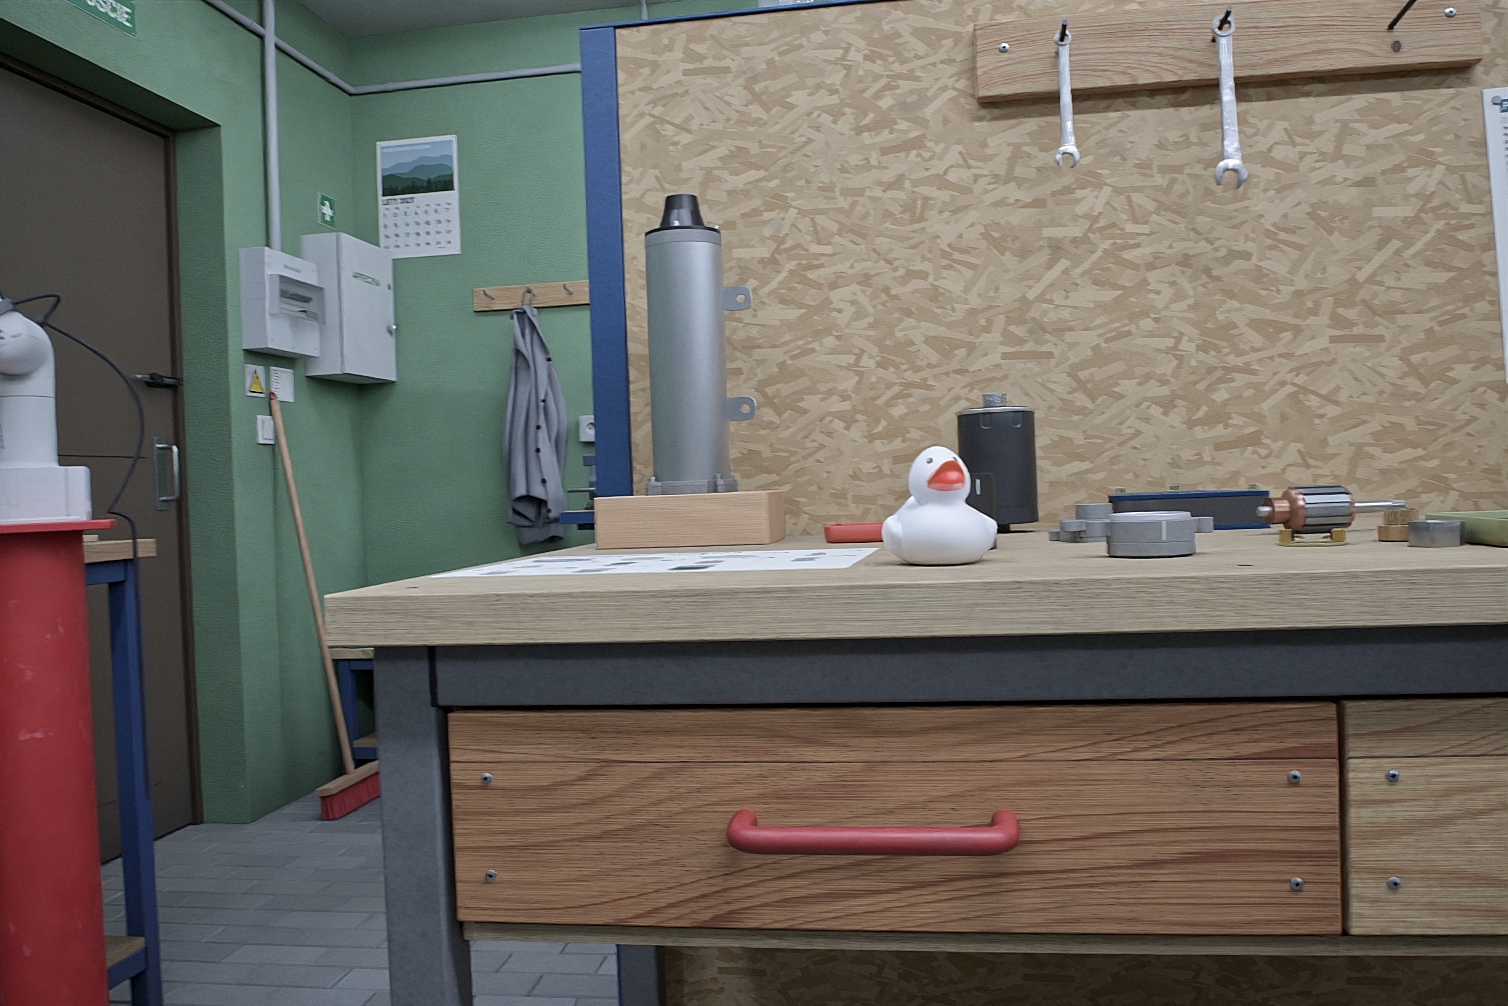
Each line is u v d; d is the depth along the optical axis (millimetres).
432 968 723
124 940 2077
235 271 3449
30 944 1541
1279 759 643
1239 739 647
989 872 669
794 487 1271
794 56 1265
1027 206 1229
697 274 1146
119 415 3167
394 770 725
